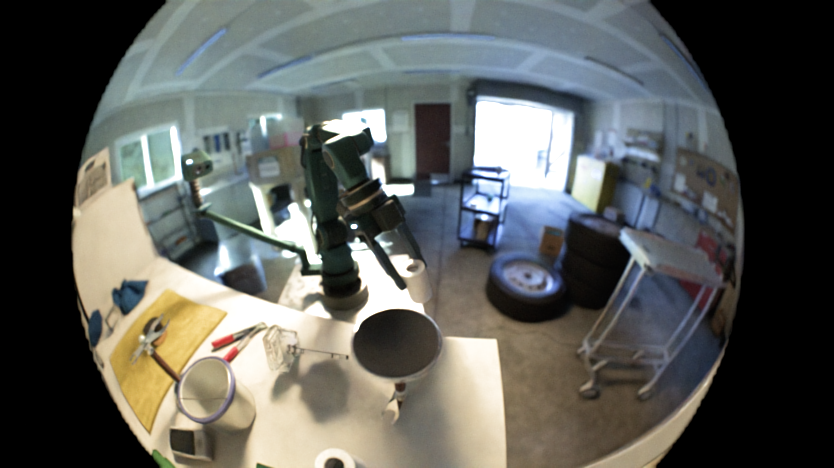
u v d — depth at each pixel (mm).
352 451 186
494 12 1237
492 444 186
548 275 1535
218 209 2368
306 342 351
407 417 236
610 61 1309
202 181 2423
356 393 269
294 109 4442
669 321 911
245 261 1553
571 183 4652
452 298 1674
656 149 1720
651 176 2020
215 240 2460
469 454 179
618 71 1403
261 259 2225
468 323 1428
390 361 176
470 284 1819
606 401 665
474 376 290
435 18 1509
